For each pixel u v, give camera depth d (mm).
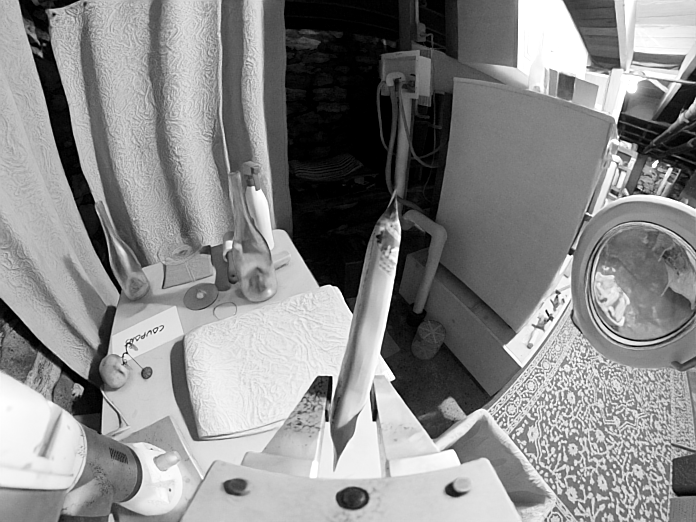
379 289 124
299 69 2145
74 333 427
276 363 421
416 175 2594
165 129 638
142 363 396
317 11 1441
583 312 514
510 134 677
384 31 2136
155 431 269
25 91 215
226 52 694
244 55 691
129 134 584
